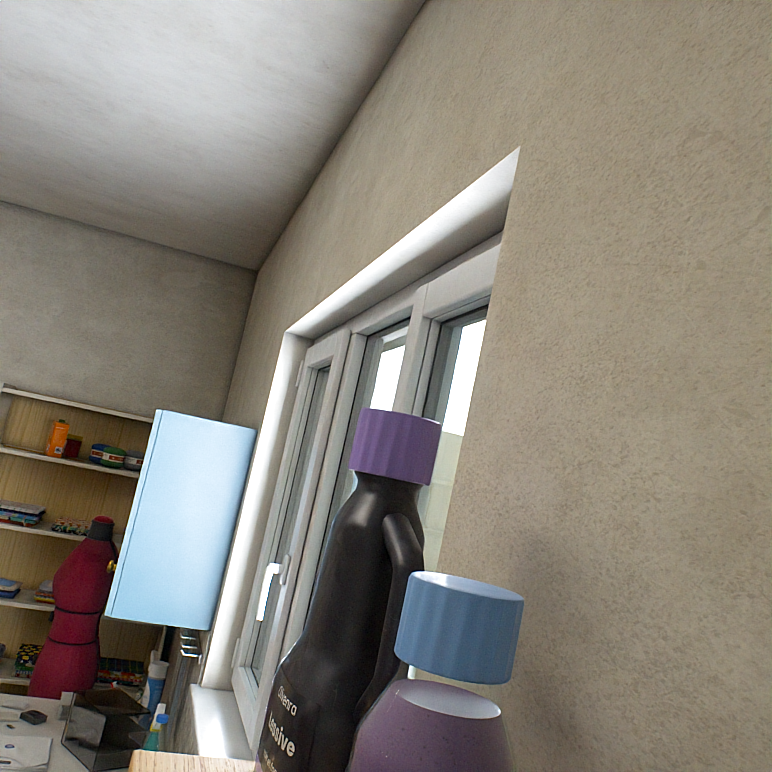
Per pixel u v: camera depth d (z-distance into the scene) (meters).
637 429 0.483
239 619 2.227
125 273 3.815
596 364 0.549
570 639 0.498
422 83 1.322
